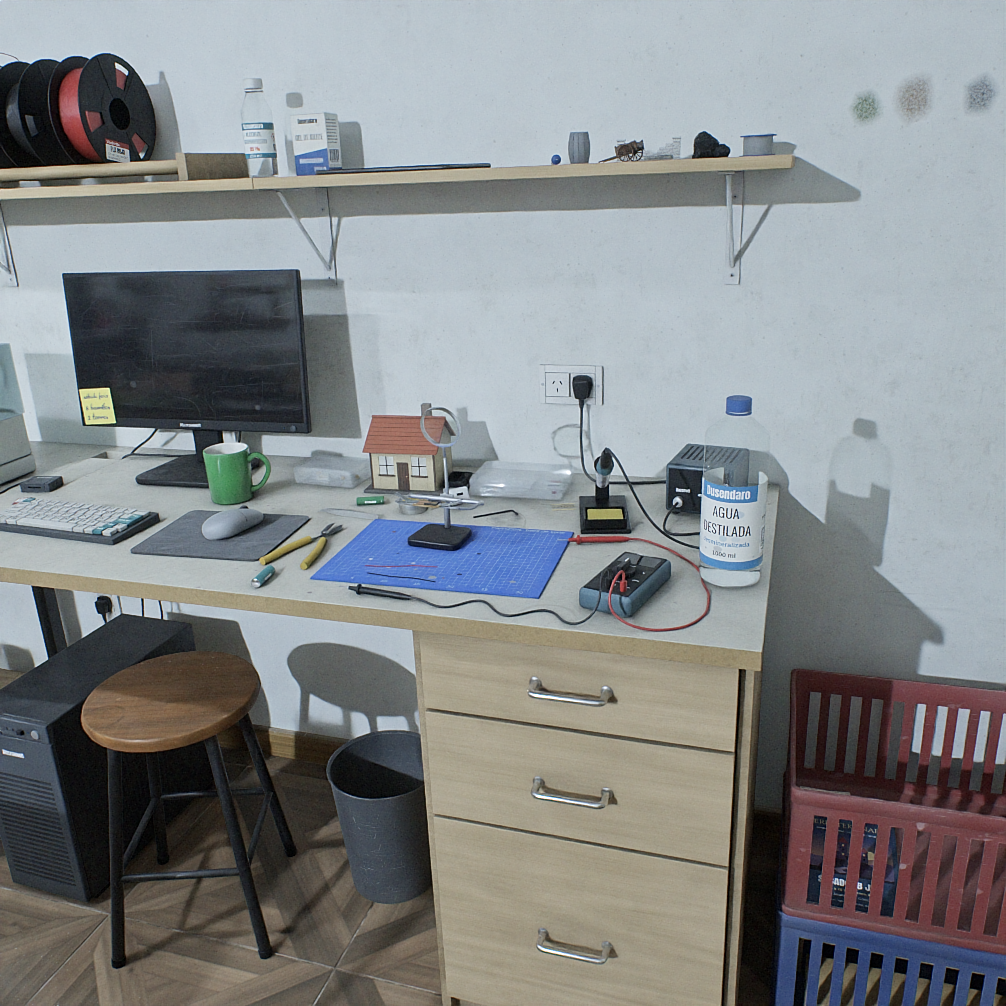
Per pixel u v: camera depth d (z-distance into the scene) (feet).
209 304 5.613
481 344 5.651
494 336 5.608
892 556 5.318
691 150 4.923
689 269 5.130
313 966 5.321
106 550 4.824
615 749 4.002
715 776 3.895
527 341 5.555
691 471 4.837
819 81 4.635
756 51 4.676
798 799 4.306
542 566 4.377
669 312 5.241
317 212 5.689
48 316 6.577
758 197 4.900
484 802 4.323
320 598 4.169
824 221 4.841
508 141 5.197
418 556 4.552
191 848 6.306
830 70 4.605
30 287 6.540
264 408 5.696
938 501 5.138
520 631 3.857
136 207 6.064
